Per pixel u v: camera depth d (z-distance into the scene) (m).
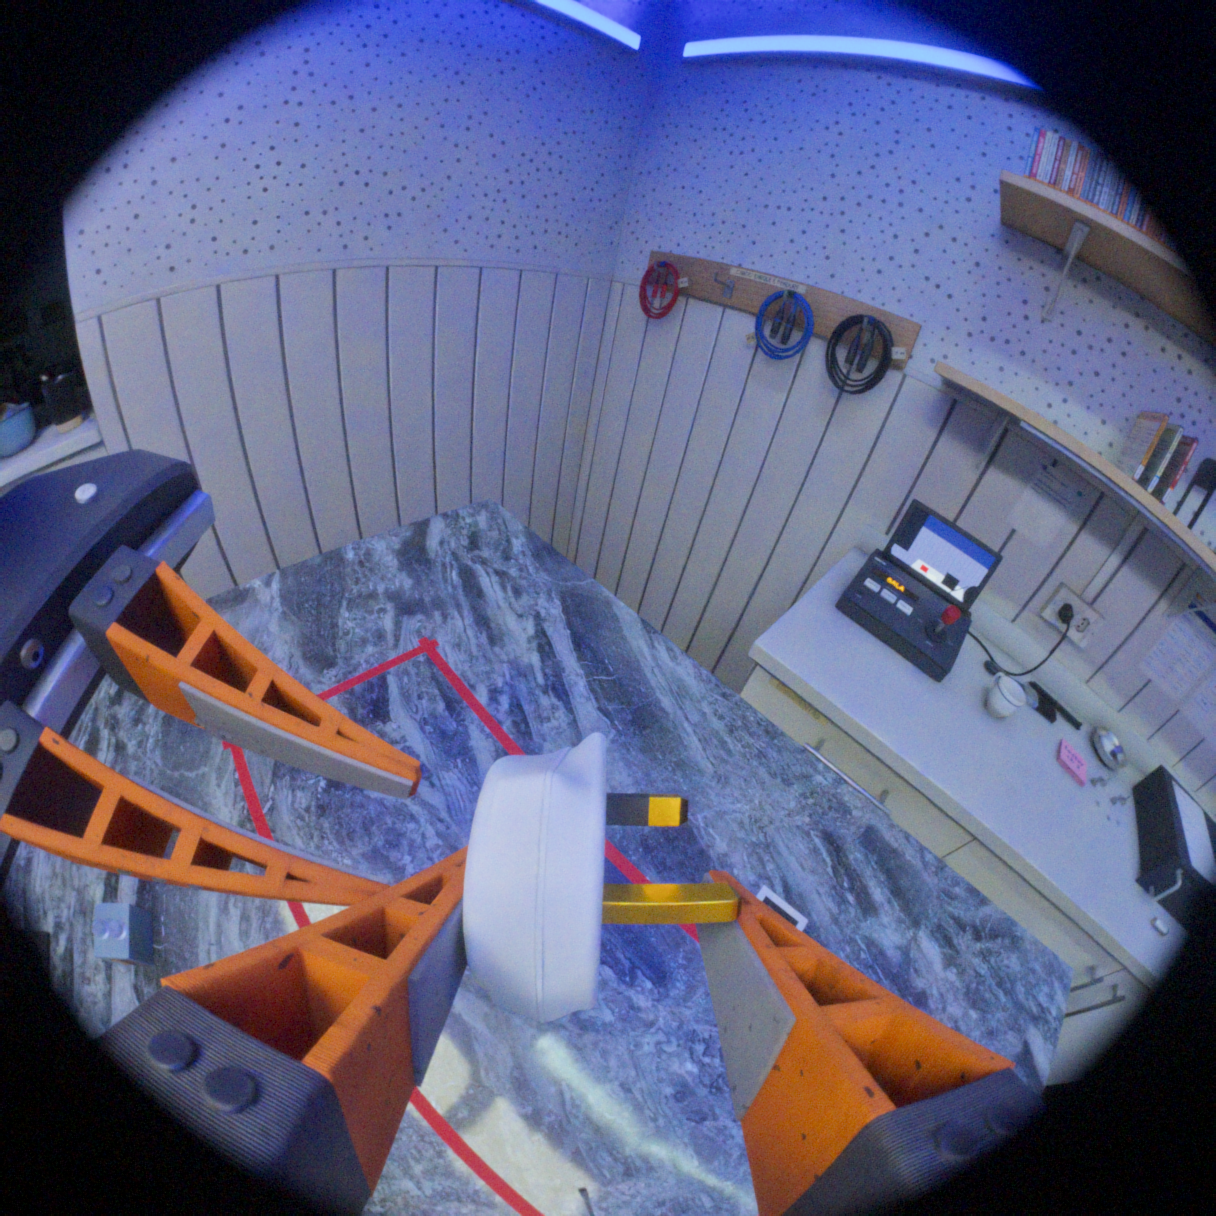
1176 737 0.445
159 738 0.344
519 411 1.204
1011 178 0.295
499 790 0.064
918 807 0.515
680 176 0.826
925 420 0.726
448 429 1.078
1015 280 0.478
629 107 0.745
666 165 0.831
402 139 0.540
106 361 0.419
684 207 0.866
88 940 0.167
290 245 0.553
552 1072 0.229
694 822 0.420
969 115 0.351
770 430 0.991
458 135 0.598
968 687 0.626
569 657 0.562
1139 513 0.449
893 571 0.722
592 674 0.548
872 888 0.375
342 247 0.625
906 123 0.444
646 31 0.577
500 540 0.726
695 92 0.666
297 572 0.584
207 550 0.768
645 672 0.565
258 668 0.067
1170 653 0.447
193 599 0.064
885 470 0.830
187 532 0.082
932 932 0.333
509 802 0.062
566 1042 0.250
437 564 0.653
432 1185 0.137
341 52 0.333
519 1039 0.246
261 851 0.051
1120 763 0.506
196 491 0.085
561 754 0.085
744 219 0.789
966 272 0.538
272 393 0.707
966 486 0.712
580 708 0.506
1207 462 0.290
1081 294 0.396
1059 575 0.617
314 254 0.597
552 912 0.054
